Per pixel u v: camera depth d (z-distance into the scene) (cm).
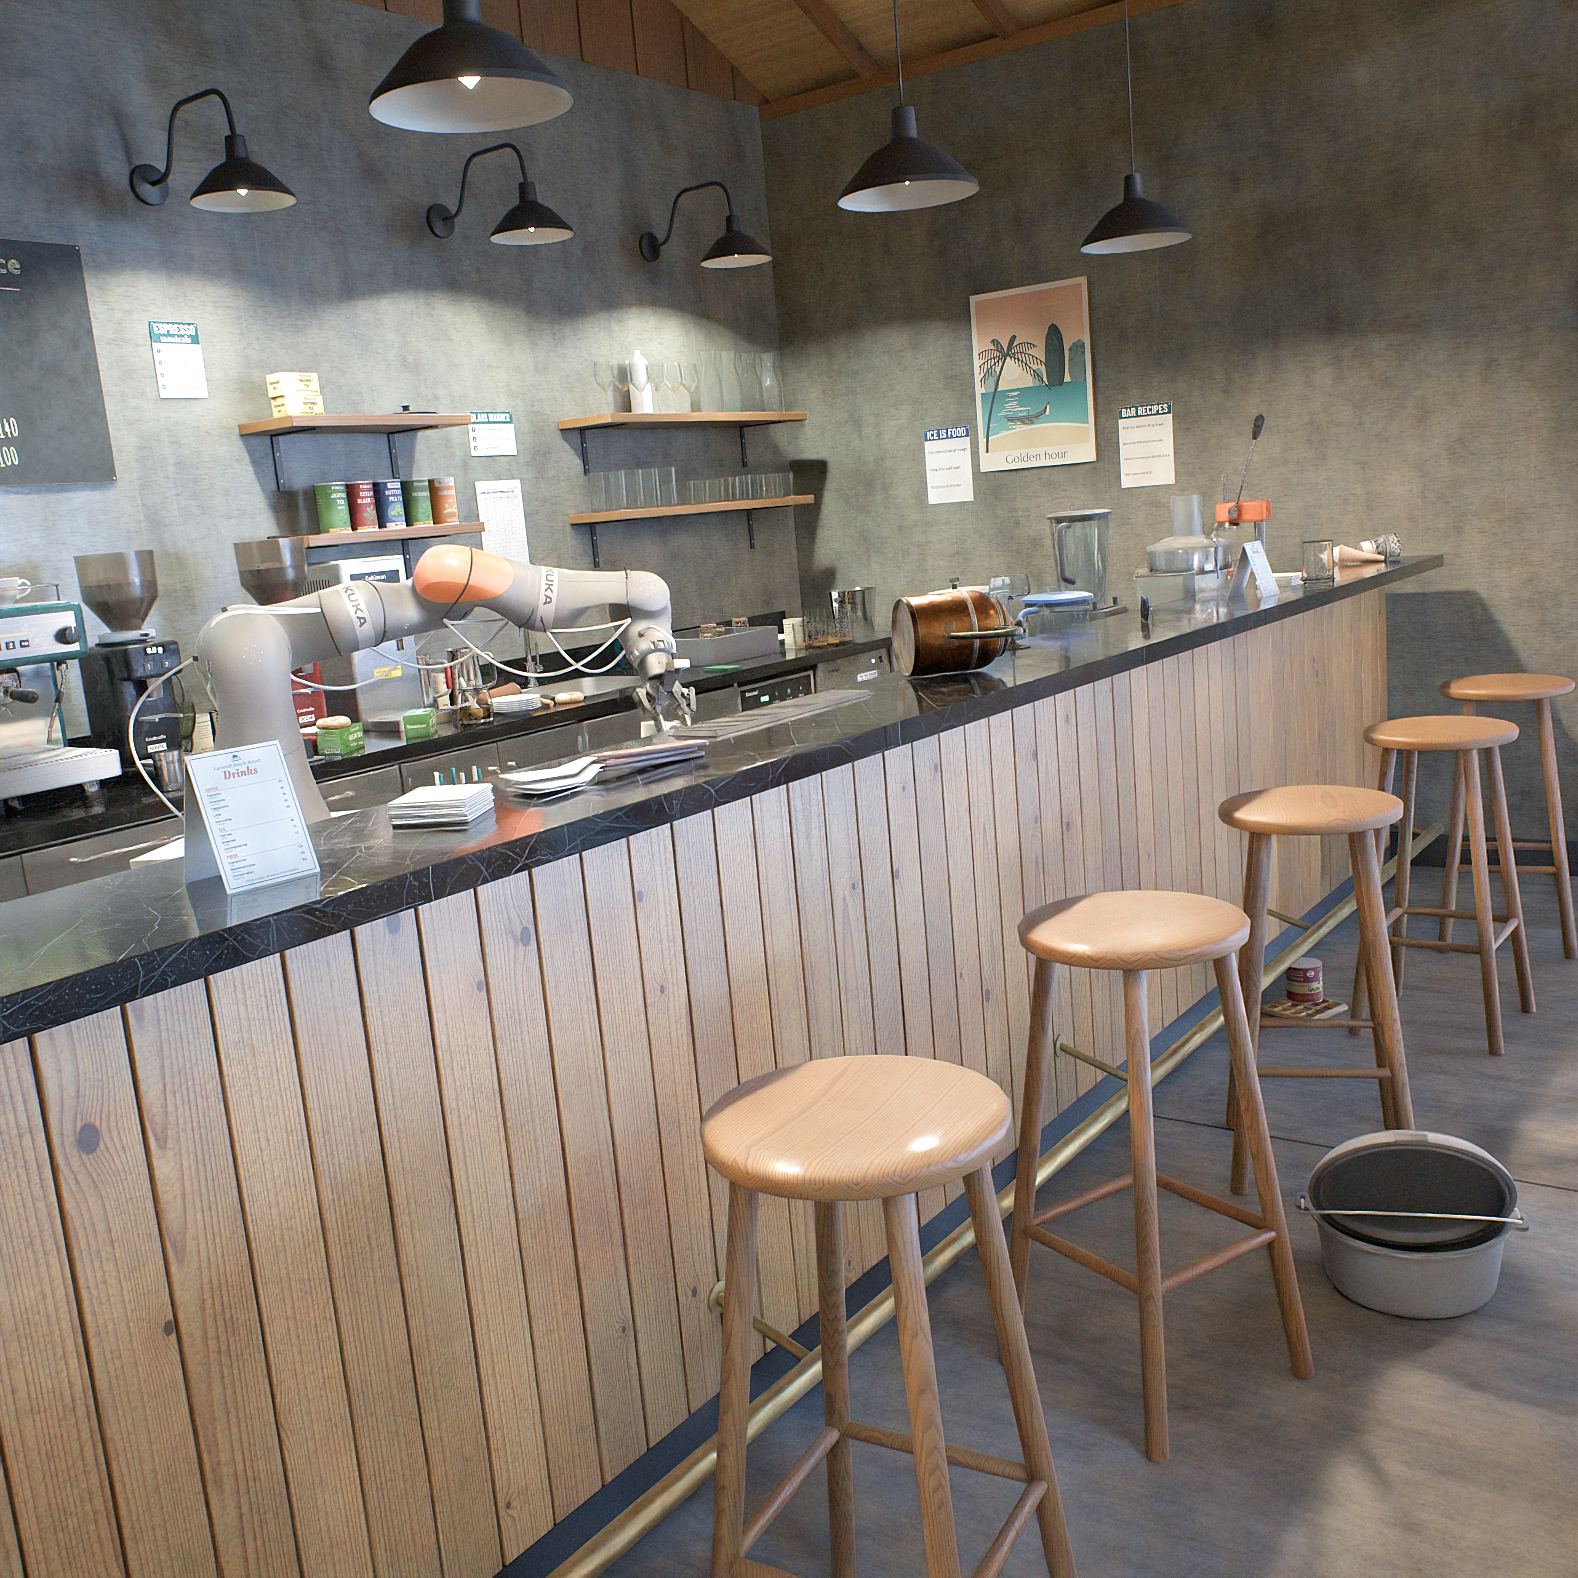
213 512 440.0
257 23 445.8
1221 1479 220.1
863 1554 211.1
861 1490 224.8
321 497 450.3
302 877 160.7
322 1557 175.1
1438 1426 227.7
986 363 596.1
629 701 480.9
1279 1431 229.9
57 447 401.0
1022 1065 310.9
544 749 454.5
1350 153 504.5
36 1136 146.4
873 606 613.1
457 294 510.0
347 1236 176.4
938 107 588.6
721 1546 173.3
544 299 542.0
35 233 395.9
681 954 222.8
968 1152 158.1
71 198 403.2
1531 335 483.4
